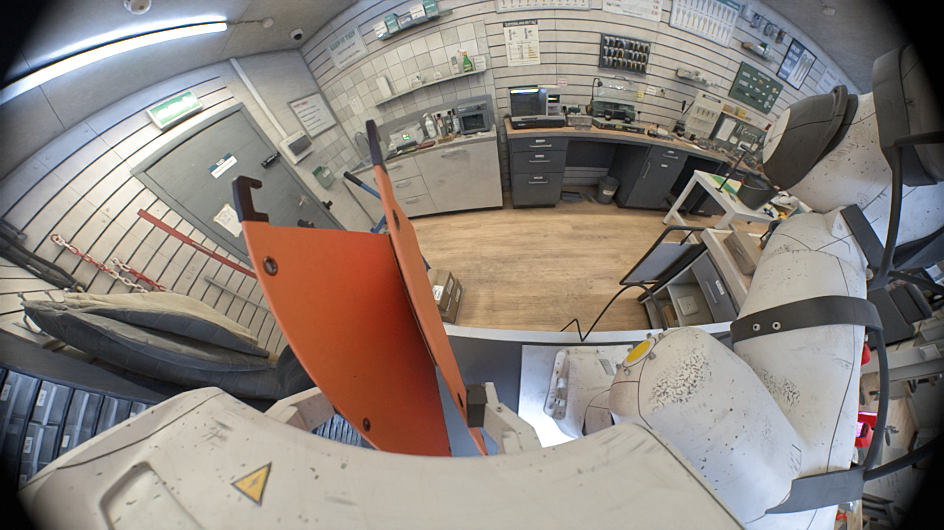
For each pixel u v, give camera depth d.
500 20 0.697
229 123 0.485
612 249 1.424
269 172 0.917
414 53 0.967
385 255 0.254
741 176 0.650
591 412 0.191
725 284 0.396
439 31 0.803
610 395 0.100
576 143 1.527
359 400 0.075
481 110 1.195
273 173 0.954
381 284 0.194
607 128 1.028
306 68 0.862
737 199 0.569
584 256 1.459
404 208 2.058
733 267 0.348
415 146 1.489
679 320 0.691
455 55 0.993
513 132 1.193
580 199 1.810
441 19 0.709
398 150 1.551
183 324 0.200
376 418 0.081
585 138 1.112
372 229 0.776
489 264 1.638
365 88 1.213
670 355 0.067
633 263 1.296
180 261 0.374
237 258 0.758
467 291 1.536
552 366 0.374
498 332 0.470
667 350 0.071
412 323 0.308
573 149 1.594
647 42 0.479
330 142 1.462
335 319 0.083
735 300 0.339
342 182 1.738
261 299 0.941
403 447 0.091
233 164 0.619
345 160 1.725
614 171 1.598
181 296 0.314
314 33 0.604
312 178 1.347
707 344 0.052
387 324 0.171
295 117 0.988
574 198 1.830
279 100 0.778
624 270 1.288
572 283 1.356
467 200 1.887
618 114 1.001
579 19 0.554
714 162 0.787
